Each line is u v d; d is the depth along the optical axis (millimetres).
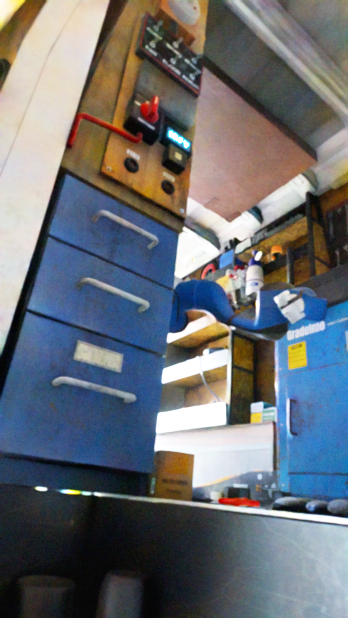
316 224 2339
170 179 889
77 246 721
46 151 725
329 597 259
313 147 2334
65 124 772
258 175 2325
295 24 1773
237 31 1824
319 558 273
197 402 2975
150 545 425
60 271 683
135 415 684
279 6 1716
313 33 1813
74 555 514
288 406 1436
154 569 407
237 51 1915
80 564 515
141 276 793
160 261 831
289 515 300
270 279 2502
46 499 514
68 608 404
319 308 1087
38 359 614
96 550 510
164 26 1025
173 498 743
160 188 860
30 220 662
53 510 515
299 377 1489
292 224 2424
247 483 1785
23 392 585
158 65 967
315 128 2234
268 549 307
